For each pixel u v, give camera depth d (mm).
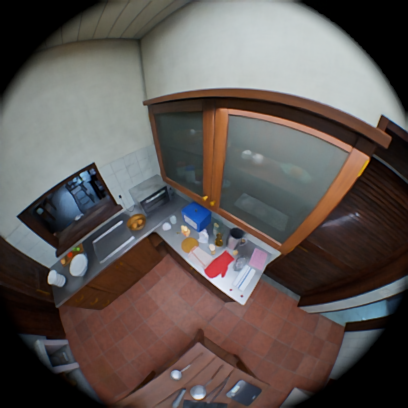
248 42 271
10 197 323
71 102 488
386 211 252
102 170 1002
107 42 352
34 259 573
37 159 463
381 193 262
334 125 162
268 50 257
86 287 786
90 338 747
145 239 1234
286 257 1103
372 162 263
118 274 1107
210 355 480
